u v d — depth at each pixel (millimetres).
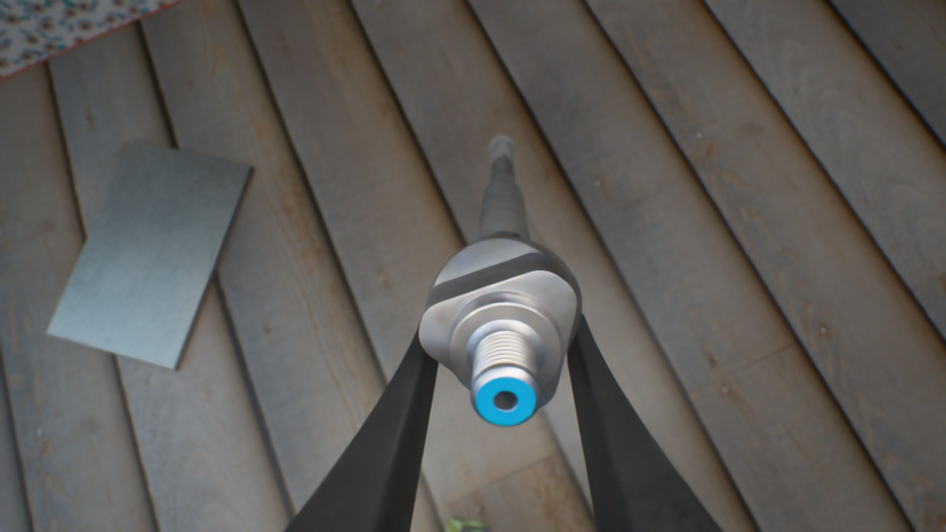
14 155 813
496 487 635
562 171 737
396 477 84
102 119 818
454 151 758
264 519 644
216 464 665
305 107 796
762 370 648
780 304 667
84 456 680
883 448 614
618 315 679
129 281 726
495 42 802
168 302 714
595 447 95
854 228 686
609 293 687
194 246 733
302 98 800
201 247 732
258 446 668
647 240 702
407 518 92
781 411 633
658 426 639
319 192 756
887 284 664
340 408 673
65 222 774
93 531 654
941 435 612
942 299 654
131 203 758
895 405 625
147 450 676
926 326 647
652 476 80
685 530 71
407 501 92
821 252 681
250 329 709
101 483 669
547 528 618
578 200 724
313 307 711
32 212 783
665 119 747
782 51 763
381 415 96
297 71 814
